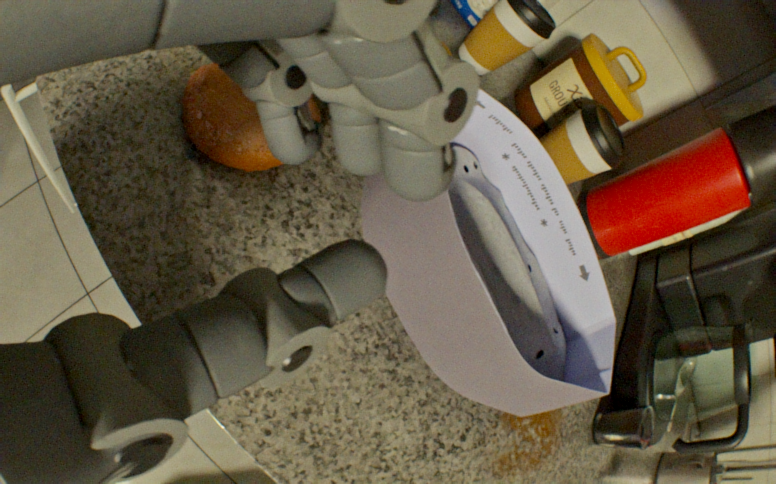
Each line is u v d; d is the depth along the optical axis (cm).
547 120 37.2
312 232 22.7
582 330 24.5
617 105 30.8
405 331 23.8
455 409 23.8
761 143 20.4
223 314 5.8
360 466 19.1
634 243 35.8
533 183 24.8
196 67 21.6
